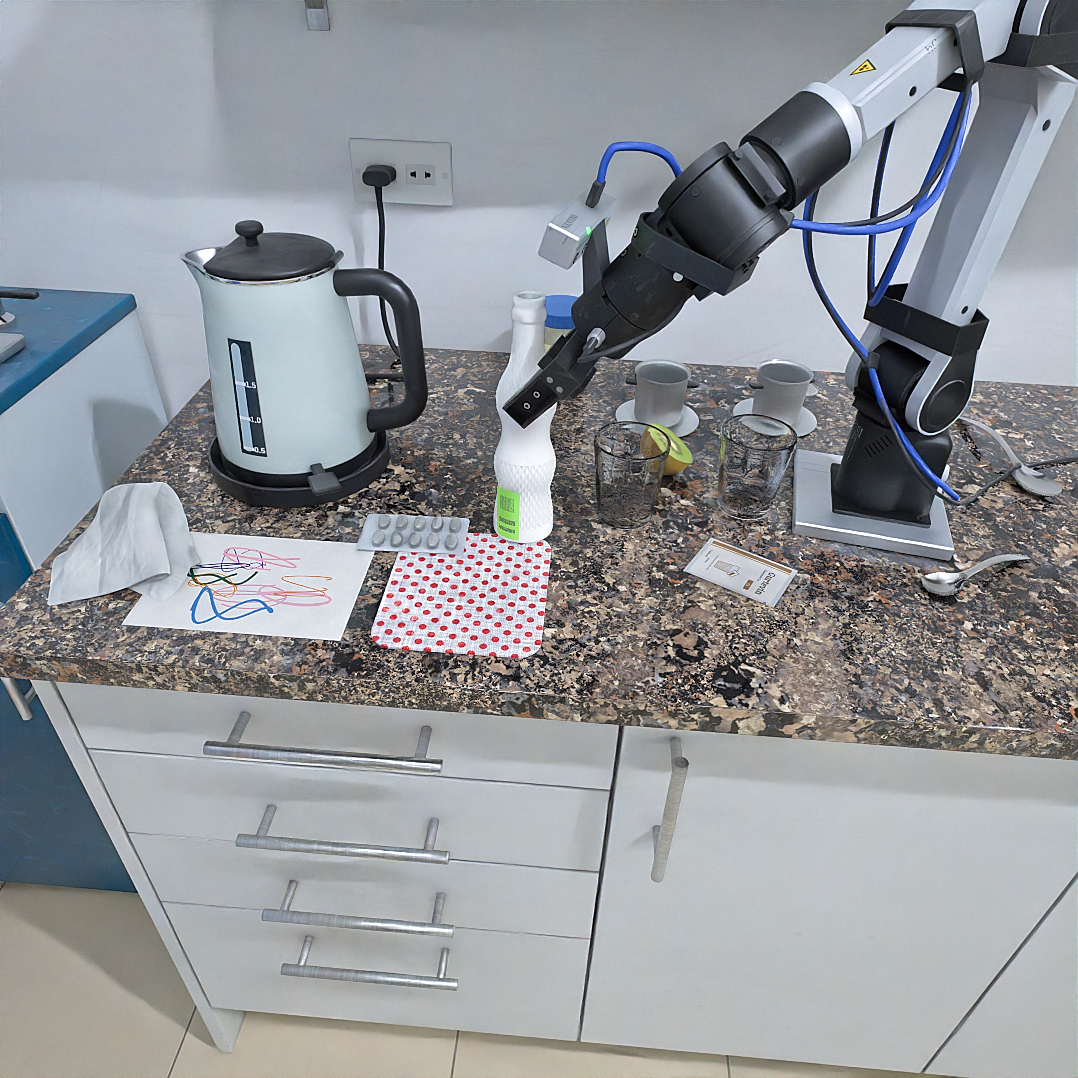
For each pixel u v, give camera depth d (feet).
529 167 3.110
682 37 2.819
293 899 2.936
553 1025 3.409
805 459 2.819
